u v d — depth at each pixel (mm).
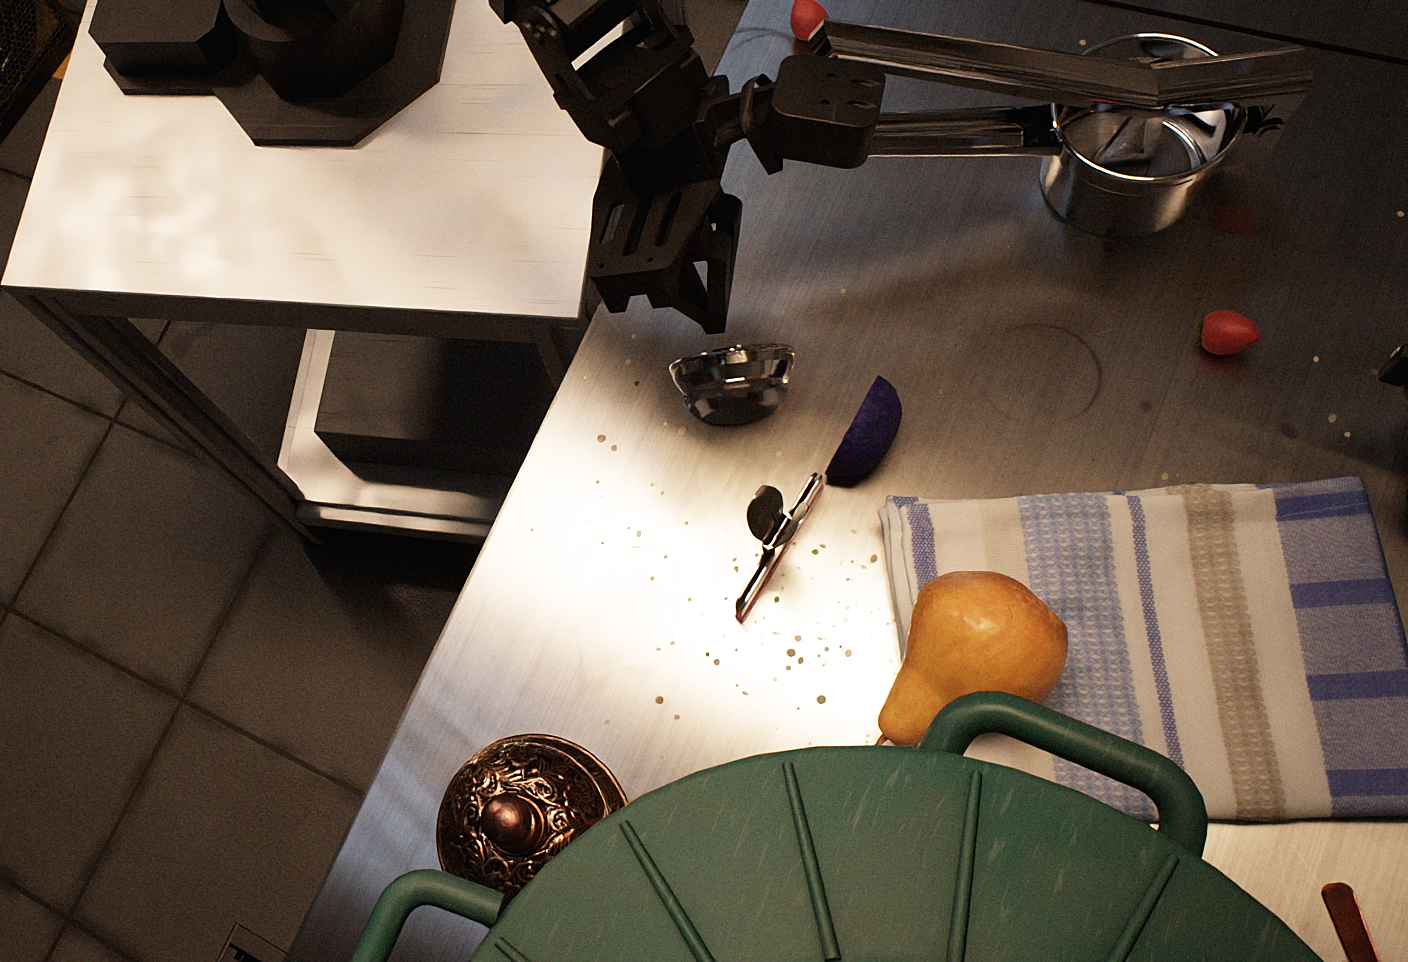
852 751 493
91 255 1123
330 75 1074
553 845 700
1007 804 471
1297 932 648
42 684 1855
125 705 1809
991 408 777
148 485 1921
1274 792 658
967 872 458
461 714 799
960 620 658
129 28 1130
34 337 2072
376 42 1074
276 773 1718
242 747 1743
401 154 1073
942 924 454
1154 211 761
